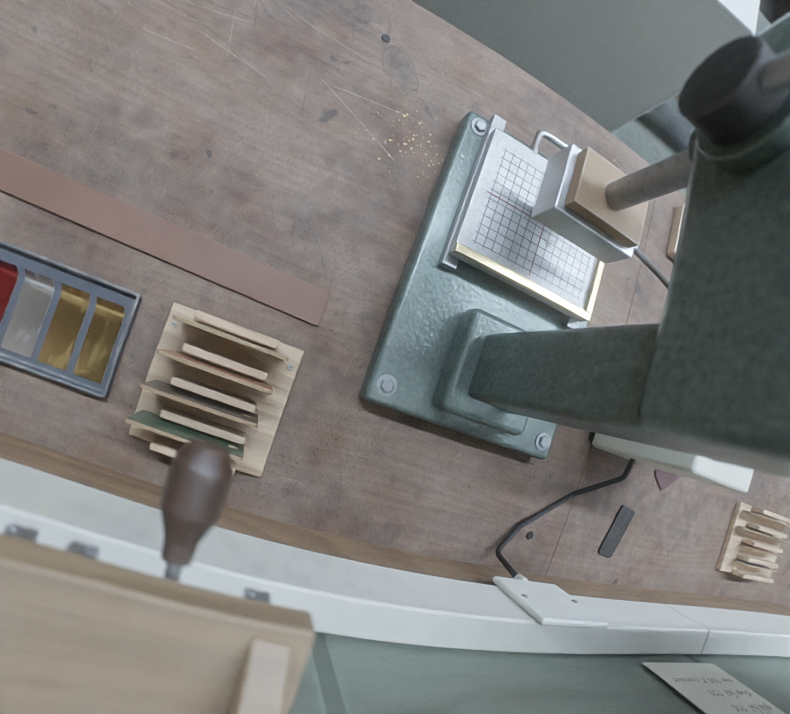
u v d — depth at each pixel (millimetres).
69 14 324
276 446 409
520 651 332
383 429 445
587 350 275
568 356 291
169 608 124
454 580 380
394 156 438
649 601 526
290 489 415
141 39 345
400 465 453
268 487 408
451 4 776
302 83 401
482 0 750
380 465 446
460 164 433
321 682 227
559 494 526
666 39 728
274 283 399
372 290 436
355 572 326
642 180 300
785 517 740
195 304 379
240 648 132
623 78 862
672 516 608
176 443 365
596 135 530
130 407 362
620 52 792
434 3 782
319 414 423
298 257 410
